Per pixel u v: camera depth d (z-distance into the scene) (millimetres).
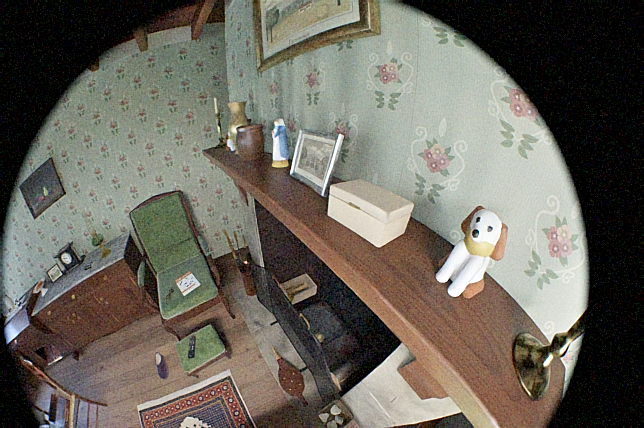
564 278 97
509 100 77
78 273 1045
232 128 708
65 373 1074
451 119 186
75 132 583
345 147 432
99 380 1170
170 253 1569
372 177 409
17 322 534
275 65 447
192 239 1636
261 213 1357
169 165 1330
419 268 248
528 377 99
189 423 1092
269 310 1816
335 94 356
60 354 1129
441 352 161
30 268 760
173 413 1127
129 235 1395
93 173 921
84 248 1202
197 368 1262
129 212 1352
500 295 204
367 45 199
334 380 1301
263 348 1568
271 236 1543
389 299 213
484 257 168
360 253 270
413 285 227
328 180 376
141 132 994
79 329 1179
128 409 1062
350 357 1448
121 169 1080
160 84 801
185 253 1655
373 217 262
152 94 825
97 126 702
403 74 198
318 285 1959
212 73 952
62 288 921
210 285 1486
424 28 89
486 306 194
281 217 384
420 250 277
